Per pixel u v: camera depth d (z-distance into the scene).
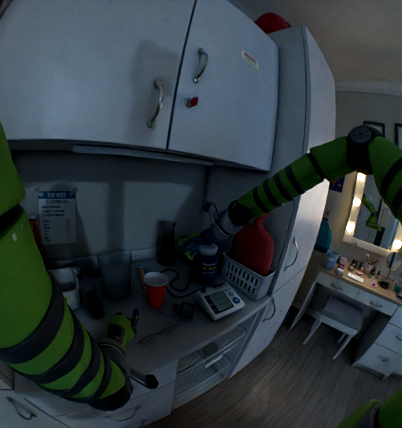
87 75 0.234
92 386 0.088
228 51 0.400
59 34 0.159
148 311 0.521
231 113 0.473
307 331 1.362
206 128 0.436
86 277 0.612
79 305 0.451
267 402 0.699
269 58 0.513
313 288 1.334
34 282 0.064
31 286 0.060
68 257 0.621
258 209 0.449
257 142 0.577
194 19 0.303
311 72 0.476
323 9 0.439
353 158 0.253
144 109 0.328
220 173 0.890
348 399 0.508
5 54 0.107
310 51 0.453
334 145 0.283
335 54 0.821
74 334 0.088
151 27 0.260
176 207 0.903
